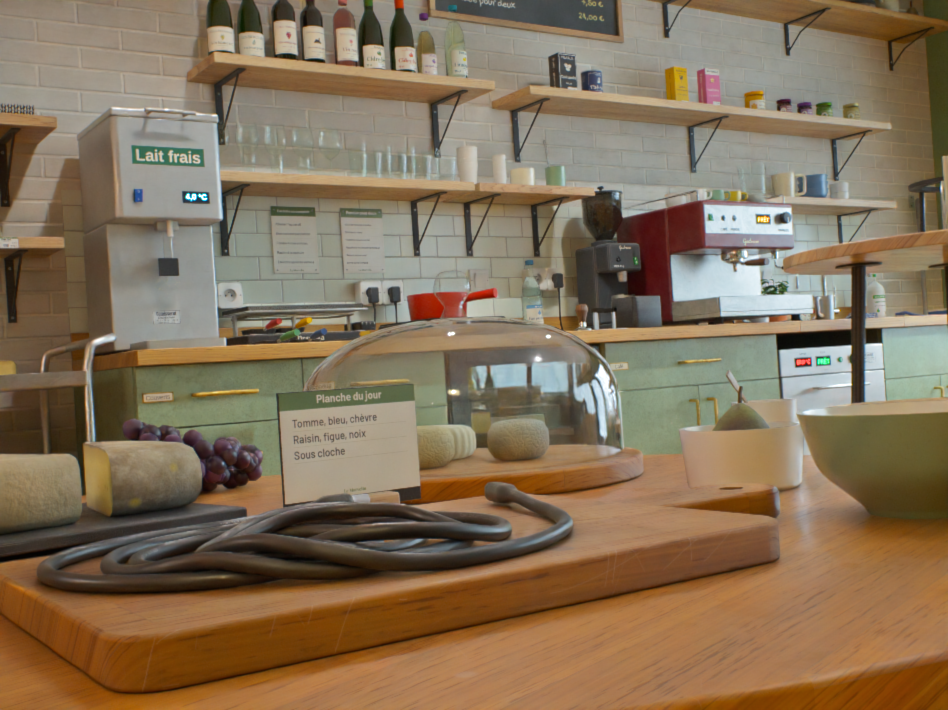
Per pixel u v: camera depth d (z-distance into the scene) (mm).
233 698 337
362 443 713
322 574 417
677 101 4353
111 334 2855
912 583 436
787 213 4219
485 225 4130
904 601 407
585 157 4405
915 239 1936
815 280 5105
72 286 3317
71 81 3343
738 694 311
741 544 487
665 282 4184
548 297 4274
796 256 2179
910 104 5546
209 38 3443
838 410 677
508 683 334
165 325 3162
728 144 4841
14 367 3029
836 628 374
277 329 3397
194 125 3128
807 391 4145
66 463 717
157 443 786
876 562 483
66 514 714
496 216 4158
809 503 683
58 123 3318
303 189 3575
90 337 3273
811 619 389
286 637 371
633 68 4562
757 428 770
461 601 408
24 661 402
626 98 4211
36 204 3274
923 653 338
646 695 313
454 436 966
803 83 5122
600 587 444
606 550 450
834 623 381
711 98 4568
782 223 4240
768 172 4970
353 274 3825
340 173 3818
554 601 431
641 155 4566
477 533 462
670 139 4657
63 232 3311
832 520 610
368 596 389
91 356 2806
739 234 4114
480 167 4132
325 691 338
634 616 411
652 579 458
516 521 553
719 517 522
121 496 740
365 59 3745
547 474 820
